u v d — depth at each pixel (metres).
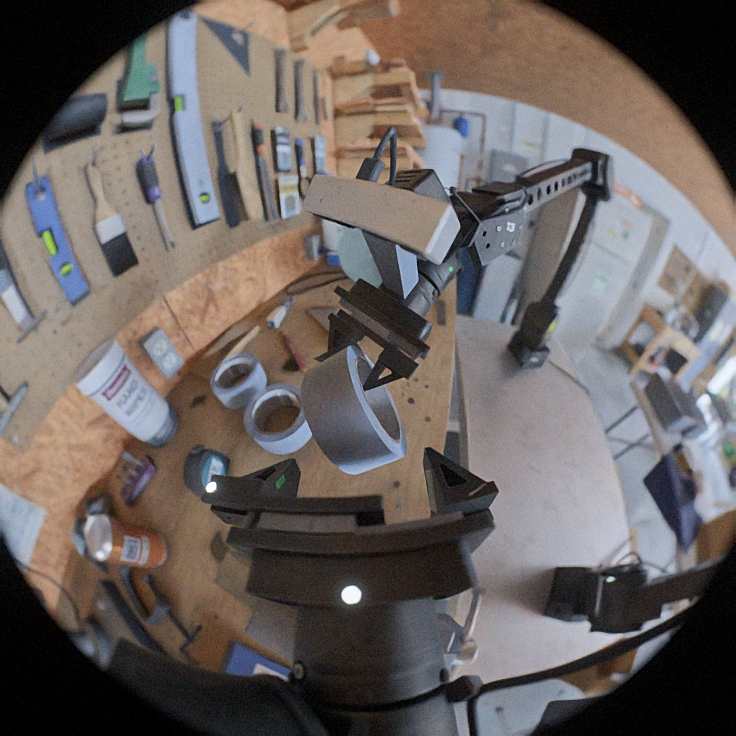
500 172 1.214
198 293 0.404
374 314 0.178
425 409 0.351
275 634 0.077
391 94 0.512
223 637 0.087
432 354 0.448
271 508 0.069
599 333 2.005
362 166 0.084
